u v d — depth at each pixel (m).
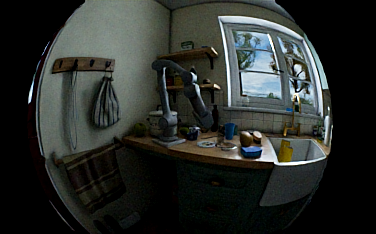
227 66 1.090
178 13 1.172
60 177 0.387
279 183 0.398
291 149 0.507
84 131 0.621
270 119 0.914
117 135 0.861
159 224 0.961
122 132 0.901
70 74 0.470
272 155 0.498
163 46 1.214
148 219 1.022
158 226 0.927
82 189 0.479
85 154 0.547
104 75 0.713
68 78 0.463
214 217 0.640
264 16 0.656
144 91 1.070
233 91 1.232
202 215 0.683
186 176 0.700
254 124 0.998
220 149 0.662
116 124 0.850
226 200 0.594
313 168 0.249
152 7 0.922
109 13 0.536
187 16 1.129
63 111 0.468
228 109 1.080
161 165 1.338
